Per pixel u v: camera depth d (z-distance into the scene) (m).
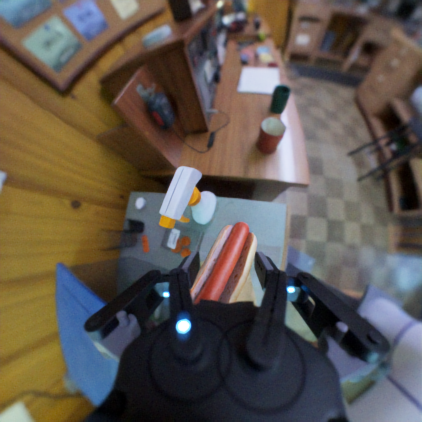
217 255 0.123
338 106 1.002
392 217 0.682
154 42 0.164
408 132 0.354
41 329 0.129
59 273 0.165
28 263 0.136
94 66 0.182
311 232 0.913
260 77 0.425
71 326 0.135
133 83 0.169
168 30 0.163
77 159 0.235
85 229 0.285
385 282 0.606
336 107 1.007
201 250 0.349
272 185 0.451
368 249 0.729
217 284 0.097
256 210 0.335
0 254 0.087
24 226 0.133
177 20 0.186
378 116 0.712
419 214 0.421
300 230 0.941
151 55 0.160
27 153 0.122
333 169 0.937
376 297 0.197
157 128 0.281
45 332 0.135
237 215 0.345
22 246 0.128
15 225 0.117
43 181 0.165
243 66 0.480
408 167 0.535
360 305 0.210
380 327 0.136
